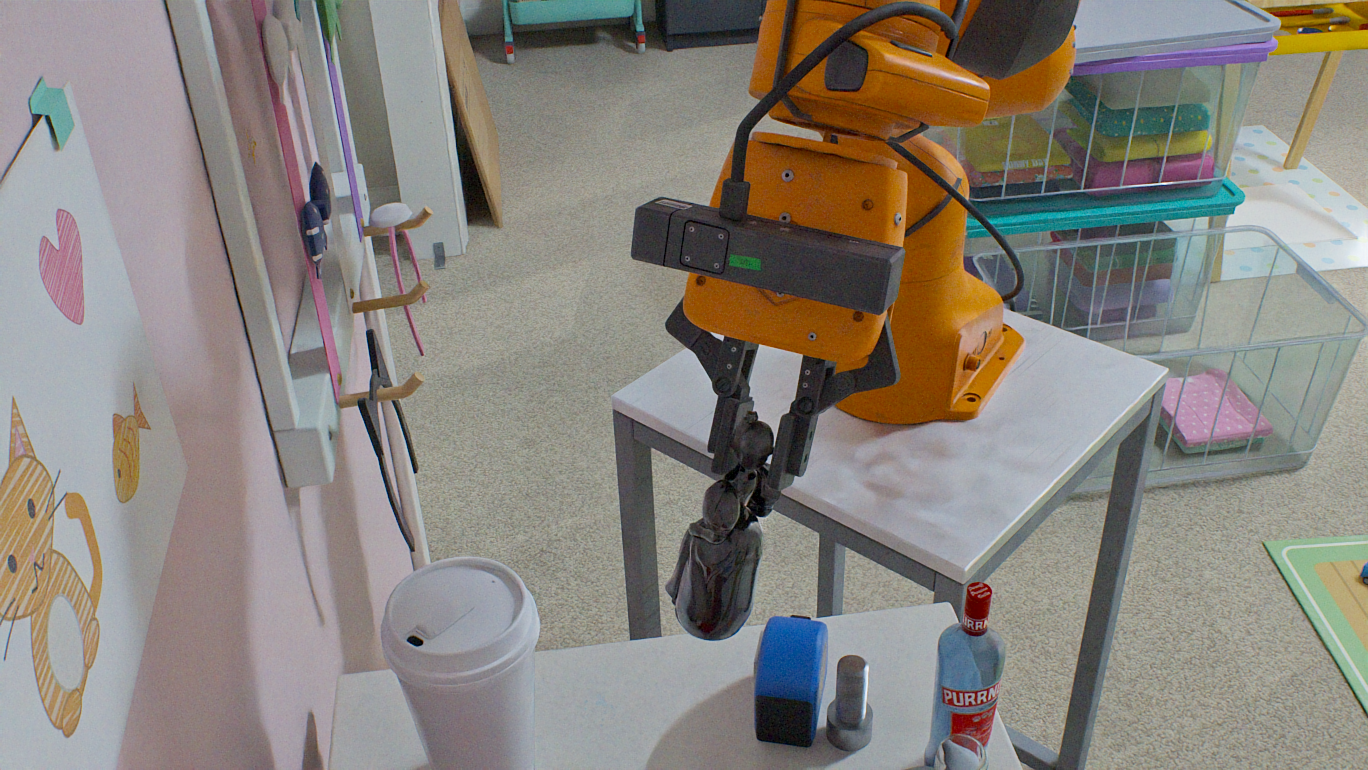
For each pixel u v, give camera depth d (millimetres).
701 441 1203
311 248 896
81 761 496
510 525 2331
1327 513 2287
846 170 641
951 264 1155
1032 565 2203
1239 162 3476
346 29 2989
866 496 1128
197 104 764
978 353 1257
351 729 883
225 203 800
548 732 877
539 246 3197
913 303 1159
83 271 551
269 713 807
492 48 4371
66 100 540
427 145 3008
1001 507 1110
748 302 659
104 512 551
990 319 1258
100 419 557
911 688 900
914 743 860
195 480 700
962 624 770
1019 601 2133
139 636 579
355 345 1322
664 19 4273
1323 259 3031
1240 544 2229
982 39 717
